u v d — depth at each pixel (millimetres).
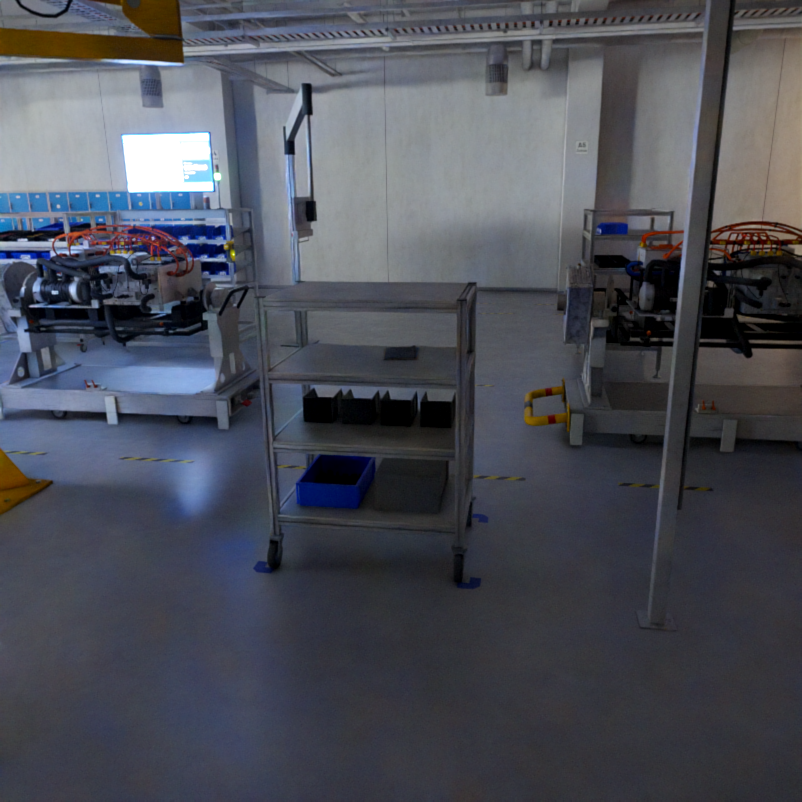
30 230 8111
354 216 12463
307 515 3230
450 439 3135
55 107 12816
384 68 11703
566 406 4823
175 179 7484
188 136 7333
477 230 12178
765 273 4336
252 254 8243
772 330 4992
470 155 11857
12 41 3264
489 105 11591
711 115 2283
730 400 4875
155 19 3462
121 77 12466
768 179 11210
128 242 5276
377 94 11833
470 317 3402
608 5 10910
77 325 5371
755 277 4344
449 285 3298
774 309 4370
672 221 6153
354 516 3214
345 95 11923
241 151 12477
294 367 3123
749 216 11405
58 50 3344
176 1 3558
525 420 4897
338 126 12082
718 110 2276
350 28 7052
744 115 11018
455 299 2861
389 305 2880
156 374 5789
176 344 7806
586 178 11236
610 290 4790
